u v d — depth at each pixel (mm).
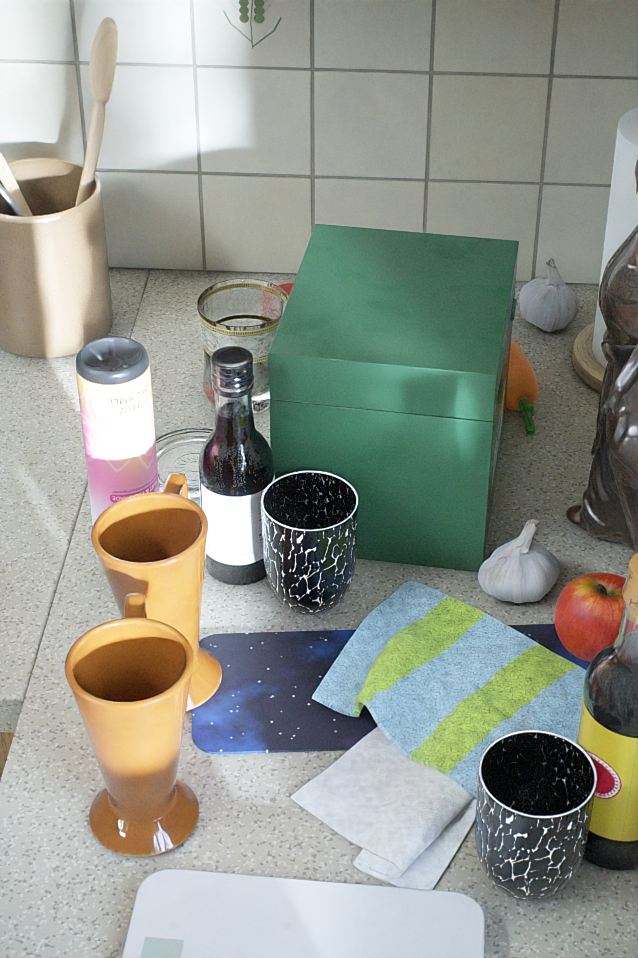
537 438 1468
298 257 1677
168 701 1017
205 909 1042
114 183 1641
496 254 1346
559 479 1421
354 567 1264
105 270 1564
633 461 1243
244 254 1679
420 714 1185
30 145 1621
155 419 1491
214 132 1600
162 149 1615
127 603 1083
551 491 1408
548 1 1499
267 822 1121
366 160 1606
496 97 1558
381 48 1537
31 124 1608
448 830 1112
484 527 1296
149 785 1069
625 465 1250
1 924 1055
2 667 1239
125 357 1203
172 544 1182
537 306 1580
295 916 1037
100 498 1246
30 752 1171
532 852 1014
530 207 1626
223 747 1172
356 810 1125
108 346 1210
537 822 997
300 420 1264
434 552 1320
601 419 1304
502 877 1040
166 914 1039
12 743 1178
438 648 1243
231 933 1027
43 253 1498
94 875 1085
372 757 1163
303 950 1017
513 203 1624
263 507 1230
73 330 1556
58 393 1524
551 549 1347
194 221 1660
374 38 1531
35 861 1095
